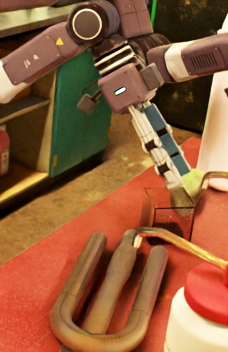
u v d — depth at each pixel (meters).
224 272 0.747
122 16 1.343
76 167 3.523
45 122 3.158
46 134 3.167
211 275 0.739
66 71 3.121
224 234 1.236
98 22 1.042
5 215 2.978
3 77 1.100
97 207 1.293
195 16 4.071
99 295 0.962
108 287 0.978
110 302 0.945
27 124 3.215
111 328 0.931
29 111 3.196
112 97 1.037
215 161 1.408
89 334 0.861
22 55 1.087
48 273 1.053
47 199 3.179
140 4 1.372
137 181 1.423
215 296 0.699
